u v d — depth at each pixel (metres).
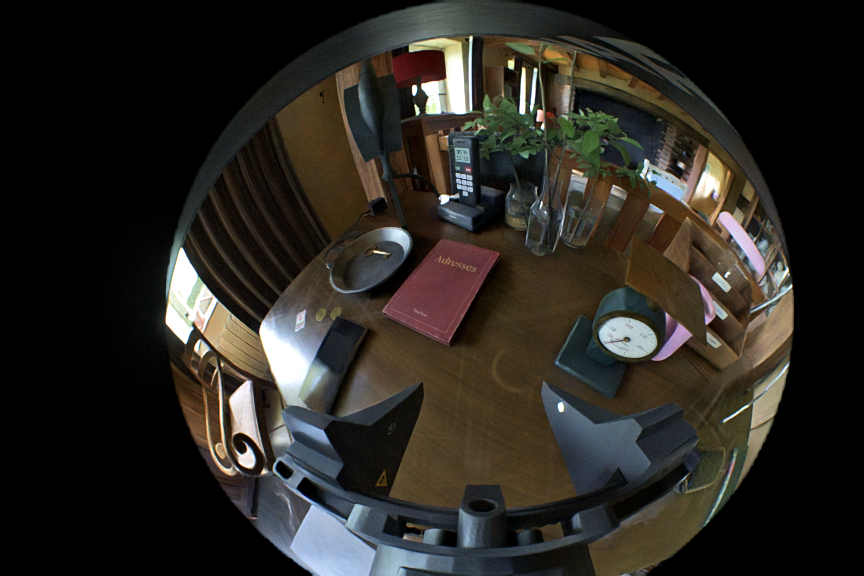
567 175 0.483
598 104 1.855
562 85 1.573
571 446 0.072
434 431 0.178
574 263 0.303
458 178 0.315
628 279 0.095
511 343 0.231
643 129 1.700
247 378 0.440
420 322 0.235
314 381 0.193
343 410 0.184
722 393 0.132
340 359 0.212
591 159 0.132
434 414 0.188
